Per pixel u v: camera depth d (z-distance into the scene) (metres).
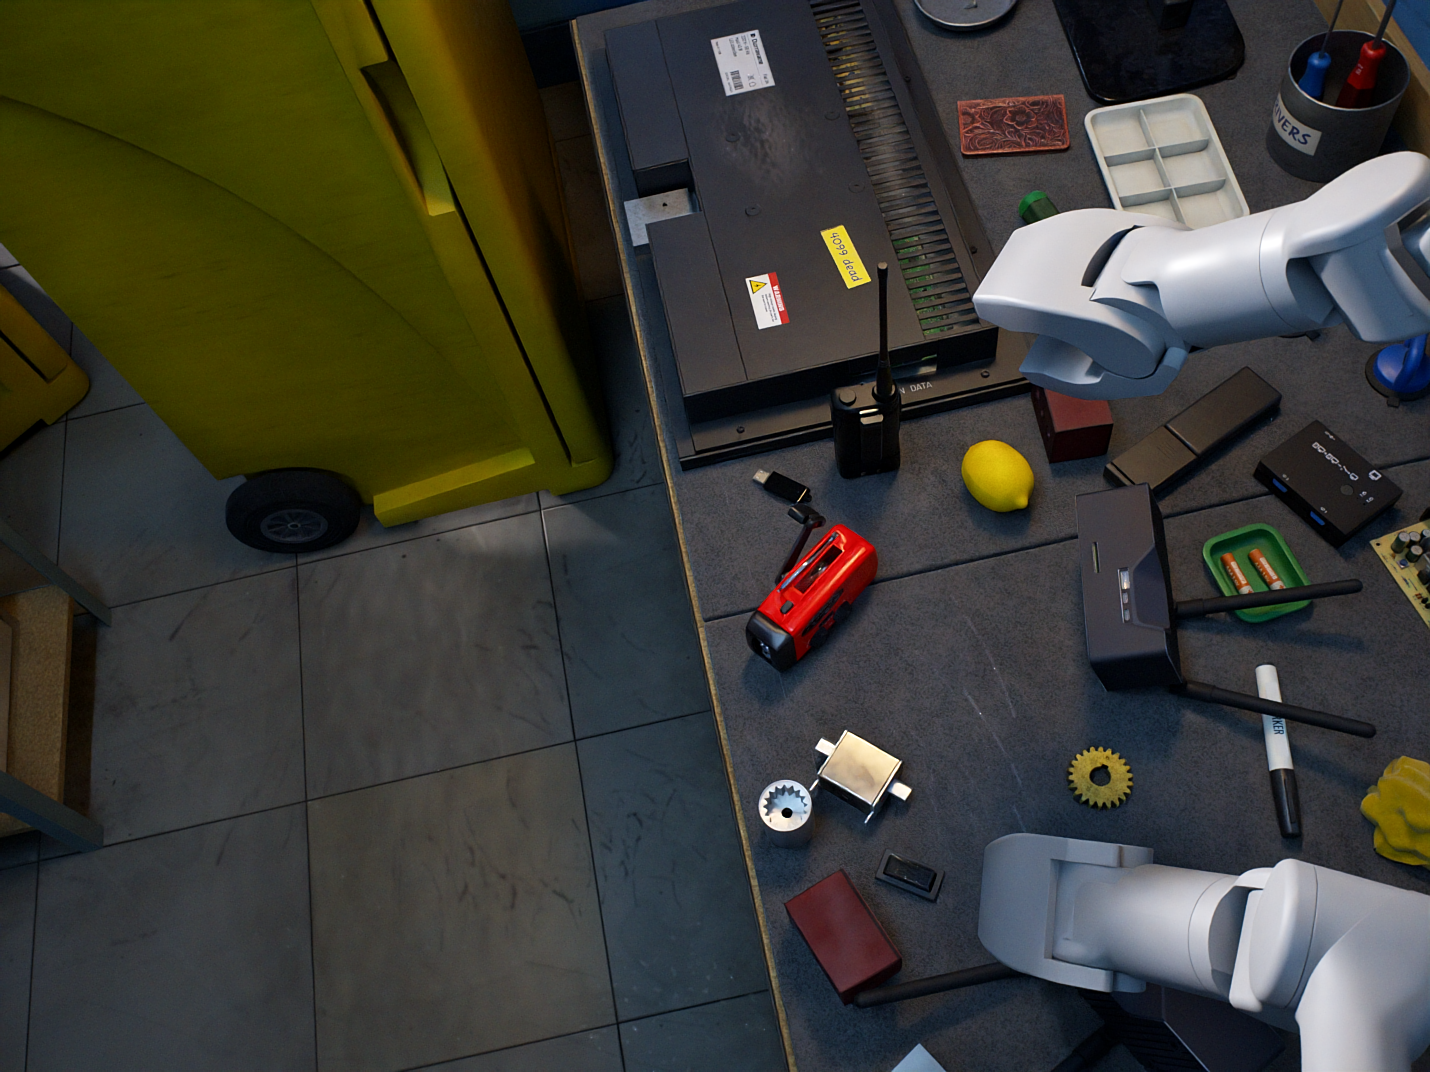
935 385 1.212
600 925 1.832
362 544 2.176
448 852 1.907
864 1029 0.973
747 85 1.361
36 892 1.953
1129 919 0.734
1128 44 1.400
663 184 1.345
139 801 2.002
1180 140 1.341
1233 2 1.428
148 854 1.959
